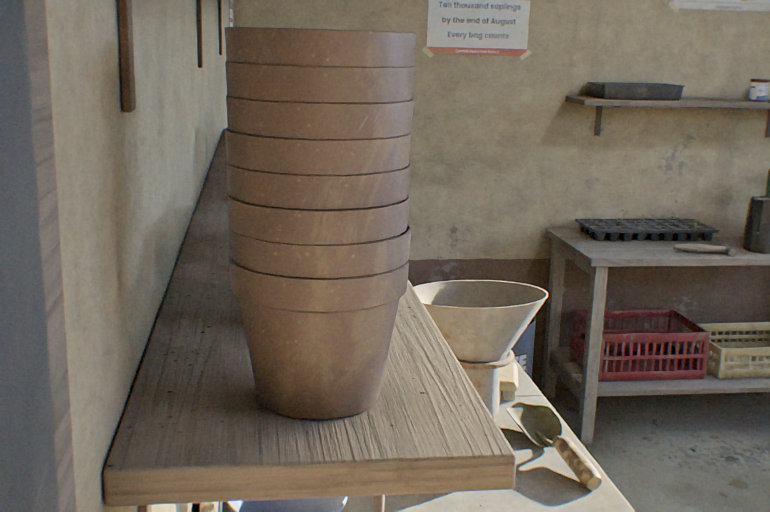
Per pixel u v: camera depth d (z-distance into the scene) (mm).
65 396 281
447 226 3836
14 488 220
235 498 526
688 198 3953
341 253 541
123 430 563
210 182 1498
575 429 3688
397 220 564
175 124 993
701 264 3414
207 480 521
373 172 541
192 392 625
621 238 3693
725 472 3353
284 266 544
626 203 3920
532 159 3815
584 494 1523
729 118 3888
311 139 524
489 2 3630
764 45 3830
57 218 272
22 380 228
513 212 3861
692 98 3812
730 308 4111
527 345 3598
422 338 750
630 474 3317
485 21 3646
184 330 754
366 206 543
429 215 3814
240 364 680
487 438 566
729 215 3999
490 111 3740
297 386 575
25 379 231
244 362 685
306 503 1420
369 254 550
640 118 3835
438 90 3690
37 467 243
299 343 561
